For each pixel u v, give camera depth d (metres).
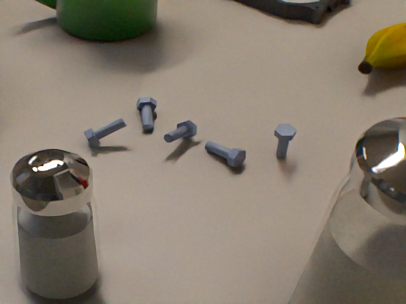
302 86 0.473
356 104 0.457
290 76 0.483
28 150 0.425
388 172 0.220
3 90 0.474
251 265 0.354
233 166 0.406
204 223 0.377
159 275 0.351
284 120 0.444
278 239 0.367
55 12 0.556
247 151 0.421
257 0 0.553
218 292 0.342
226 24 0.538
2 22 0.545
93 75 0.485
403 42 0.468
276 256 0.358
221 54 0.504
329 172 0.406
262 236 0.369
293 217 0.379
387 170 0.221
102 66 0.493
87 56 0.504
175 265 0.355
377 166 0.223
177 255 0.360
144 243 0.367
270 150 0.422
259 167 0.410
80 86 0.475
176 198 0.392
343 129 0.437
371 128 0.240
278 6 0.542
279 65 0.493
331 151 0.420
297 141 0.428
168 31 0.530
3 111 0.456
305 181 0.400
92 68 0.492
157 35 0.525
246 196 0.392
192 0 0.569
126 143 0.429
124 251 0.363
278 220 0.377
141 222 0.379
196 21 0.542
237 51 0.508
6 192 0.398
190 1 0.568
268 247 0.363
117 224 0.378
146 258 0.359
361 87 0.473
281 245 0.364
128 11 0.497
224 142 0.428
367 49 0.472
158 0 0.569
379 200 0.223
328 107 0.455
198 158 0.417
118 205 0.389
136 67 0.492
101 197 0.394
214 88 0.471
